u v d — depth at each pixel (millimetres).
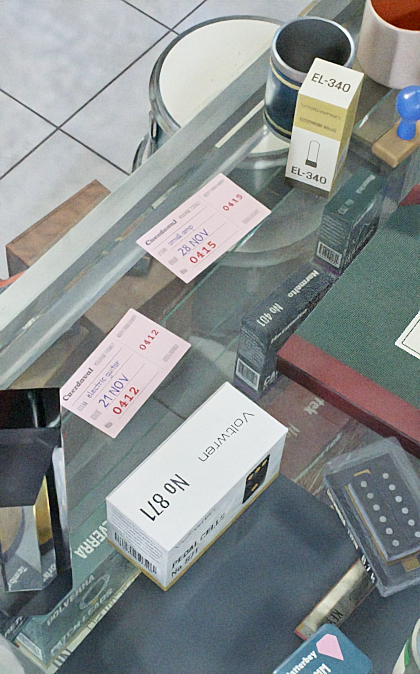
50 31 2546
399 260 1177
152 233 1209
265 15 2594
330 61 1261
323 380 1112
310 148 1192
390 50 1264
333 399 1119
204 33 2020
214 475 1007
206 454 1015
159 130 1999
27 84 2477
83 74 2496
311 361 1120
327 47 1250
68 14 2571
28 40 2532
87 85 2482
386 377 1116
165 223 1215
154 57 2525
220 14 2589
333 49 1247
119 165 2391
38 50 2520
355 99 1163
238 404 1039
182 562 1025
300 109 1158
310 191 1238
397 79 1291
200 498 997
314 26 1234
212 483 1003
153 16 2578
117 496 994
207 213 1223
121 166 2390
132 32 2555
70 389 1124
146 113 2455
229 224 1218
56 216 1969
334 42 1240
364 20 1276
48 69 2498
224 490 1001
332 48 1247
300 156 1206
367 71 1304
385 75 1291
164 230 1211
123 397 1122
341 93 1145
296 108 1159
